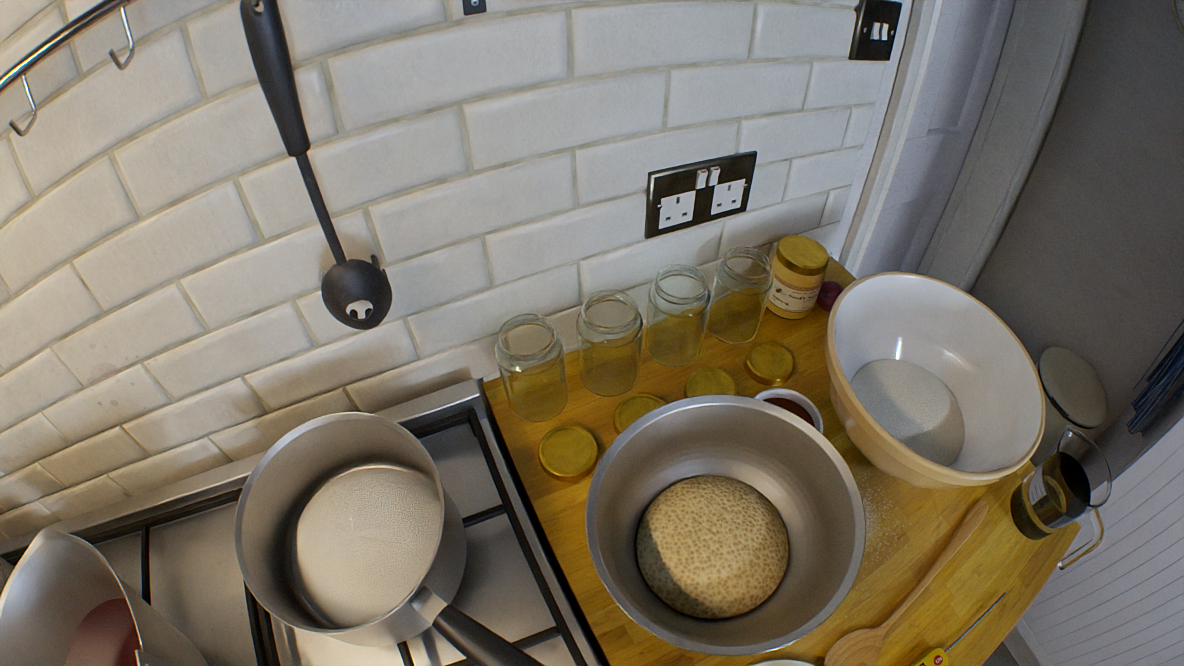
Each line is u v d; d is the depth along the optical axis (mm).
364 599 354
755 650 302
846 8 464
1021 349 469
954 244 1296
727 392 584
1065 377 983
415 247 442
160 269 311
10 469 274
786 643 303
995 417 480
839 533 389
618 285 606
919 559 435
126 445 382
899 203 1127
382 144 361
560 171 461
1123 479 606
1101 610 632
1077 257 1027
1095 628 640
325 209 323
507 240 487
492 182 435
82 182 223
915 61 551
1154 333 812
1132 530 576
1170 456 494
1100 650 610
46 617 195
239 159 302
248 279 369
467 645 283
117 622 258
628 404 572
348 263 363
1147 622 491
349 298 371
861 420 421
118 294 295
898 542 452
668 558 418
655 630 317
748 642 322
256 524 358
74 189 221
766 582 403
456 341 544
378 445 456
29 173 182
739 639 344
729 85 475
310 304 421
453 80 354
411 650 386
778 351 628
